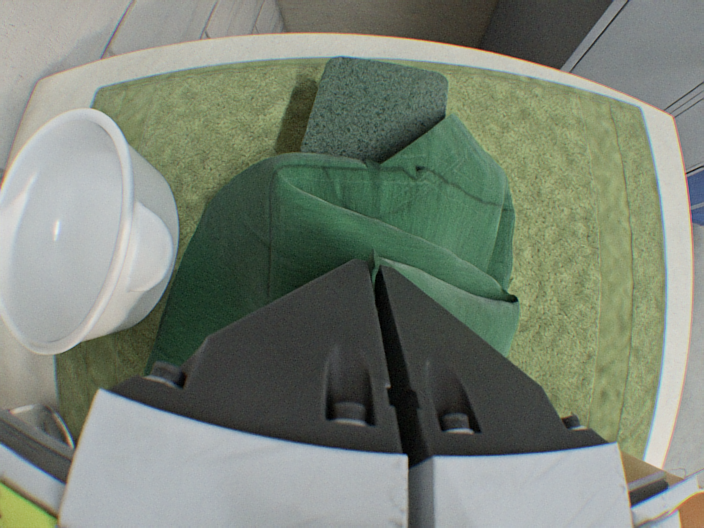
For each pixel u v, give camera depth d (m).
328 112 0.157
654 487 0.054
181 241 0.186
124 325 0.158
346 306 0.075
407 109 0.156
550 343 0.173
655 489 0.054
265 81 0.196
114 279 0.120
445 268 0.145
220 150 0.191
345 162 0.137
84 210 0.184
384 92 0.157
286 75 0.196
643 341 0.170
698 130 0.462
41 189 0.156
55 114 0.208
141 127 0.196
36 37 0.193
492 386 0.061
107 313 0.130
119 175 0.182
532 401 0.058
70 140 0.148
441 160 0.139
